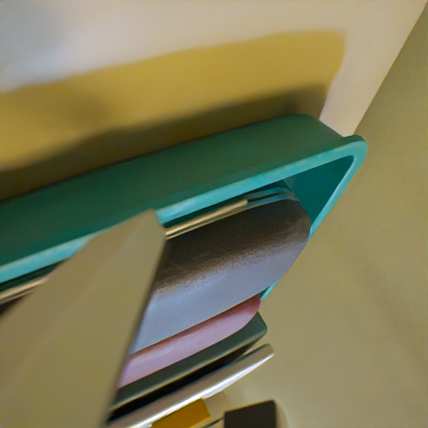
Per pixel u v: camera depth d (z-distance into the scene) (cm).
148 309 10.2
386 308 23.3
